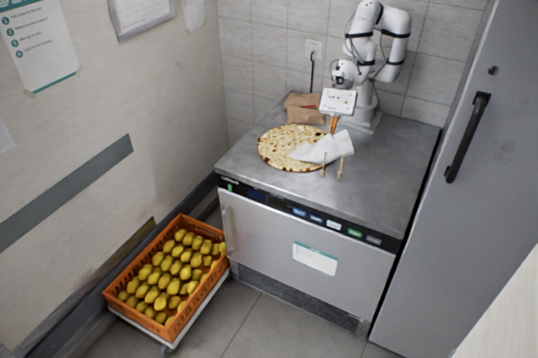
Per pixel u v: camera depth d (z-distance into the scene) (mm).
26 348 1458
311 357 1779
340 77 1346
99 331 1835
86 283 1655
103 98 1426
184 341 1841
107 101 1448
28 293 1392
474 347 264
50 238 1408
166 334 1625
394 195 1324
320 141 1407
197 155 2143
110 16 1335
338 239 1368
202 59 1899
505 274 1098
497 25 740
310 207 1344
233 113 2244
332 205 1289
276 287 1832
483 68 800
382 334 1601
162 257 1928
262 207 1472
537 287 193
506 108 825
